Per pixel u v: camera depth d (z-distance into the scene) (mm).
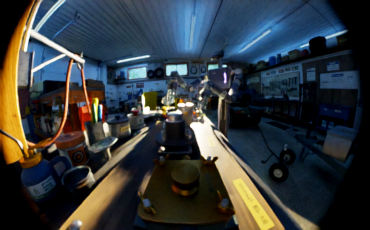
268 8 1367
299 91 2105
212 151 267
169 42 4026
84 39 2315
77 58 404
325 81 1099
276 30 2103
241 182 140
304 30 1408
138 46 4056
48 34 1132
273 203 86
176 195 81
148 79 6436
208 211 60
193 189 86
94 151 181
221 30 2969
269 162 1051
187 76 6356
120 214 83
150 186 92
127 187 138
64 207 58
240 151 1517
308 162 697
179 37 3622
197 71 6282
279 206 75
